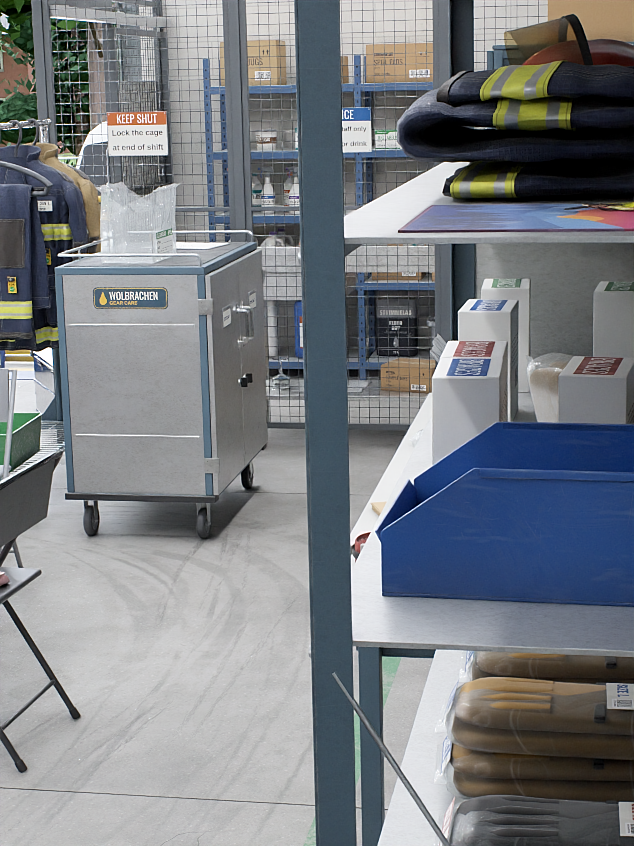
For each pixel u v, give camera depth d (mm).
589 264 2670
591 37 4685
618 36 4667
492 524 1513
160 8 9785
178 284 6131
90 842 3866
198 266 6122
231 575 5927
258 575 5920
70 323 6239
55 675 4965
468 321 2266
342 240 1353
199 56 9856
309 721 4564
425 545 1532
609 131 1735
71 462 6356
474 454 1716
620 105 1646
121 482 6342
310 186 1348
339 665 1434
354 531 3218
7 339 6974
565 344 2705
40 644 5243
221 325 6291
